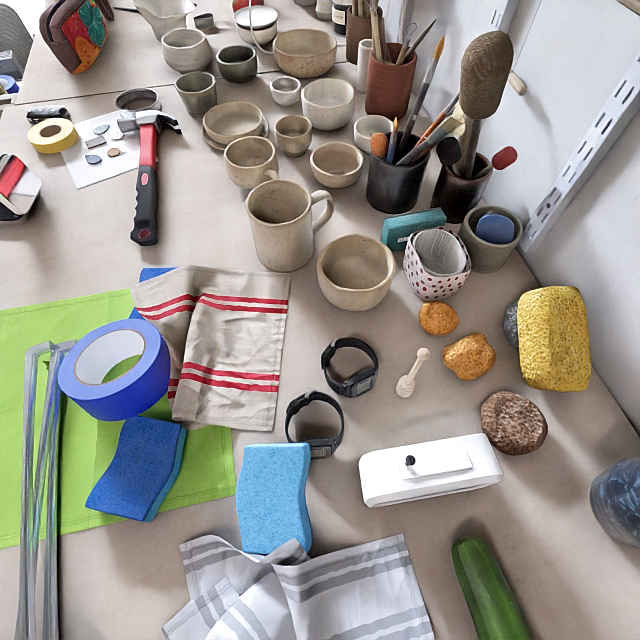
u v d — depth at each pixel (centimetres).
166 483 39.7
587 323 44.7
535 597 36.6
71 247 59.1
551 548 38.6
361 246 53.1
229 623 32.4
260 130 71.0
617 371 46.0
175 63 80.4
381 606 35.4
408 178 56.3
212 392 46.1
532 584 37.1
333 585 35.7
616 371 46.1
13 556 38.4
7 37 141.6
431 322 49.6
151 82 83.1
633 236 40.5
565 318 44.2
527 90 50.6
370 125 69.9
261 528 36.5
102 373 46.8
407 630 34.6
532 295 45.0
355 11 79.3
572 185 44.9
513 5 49.2
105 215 62.6
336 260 54.6
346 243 52.5
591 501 39.9
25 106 78.5
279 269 55.7
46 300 54.1
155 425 42.3
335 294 48.2
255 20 86.9
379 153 52.6
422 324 50.4
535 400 46.5
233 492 41.3
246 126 73.1
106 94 80.7
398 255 58.2
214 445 43.8
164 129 74.5
